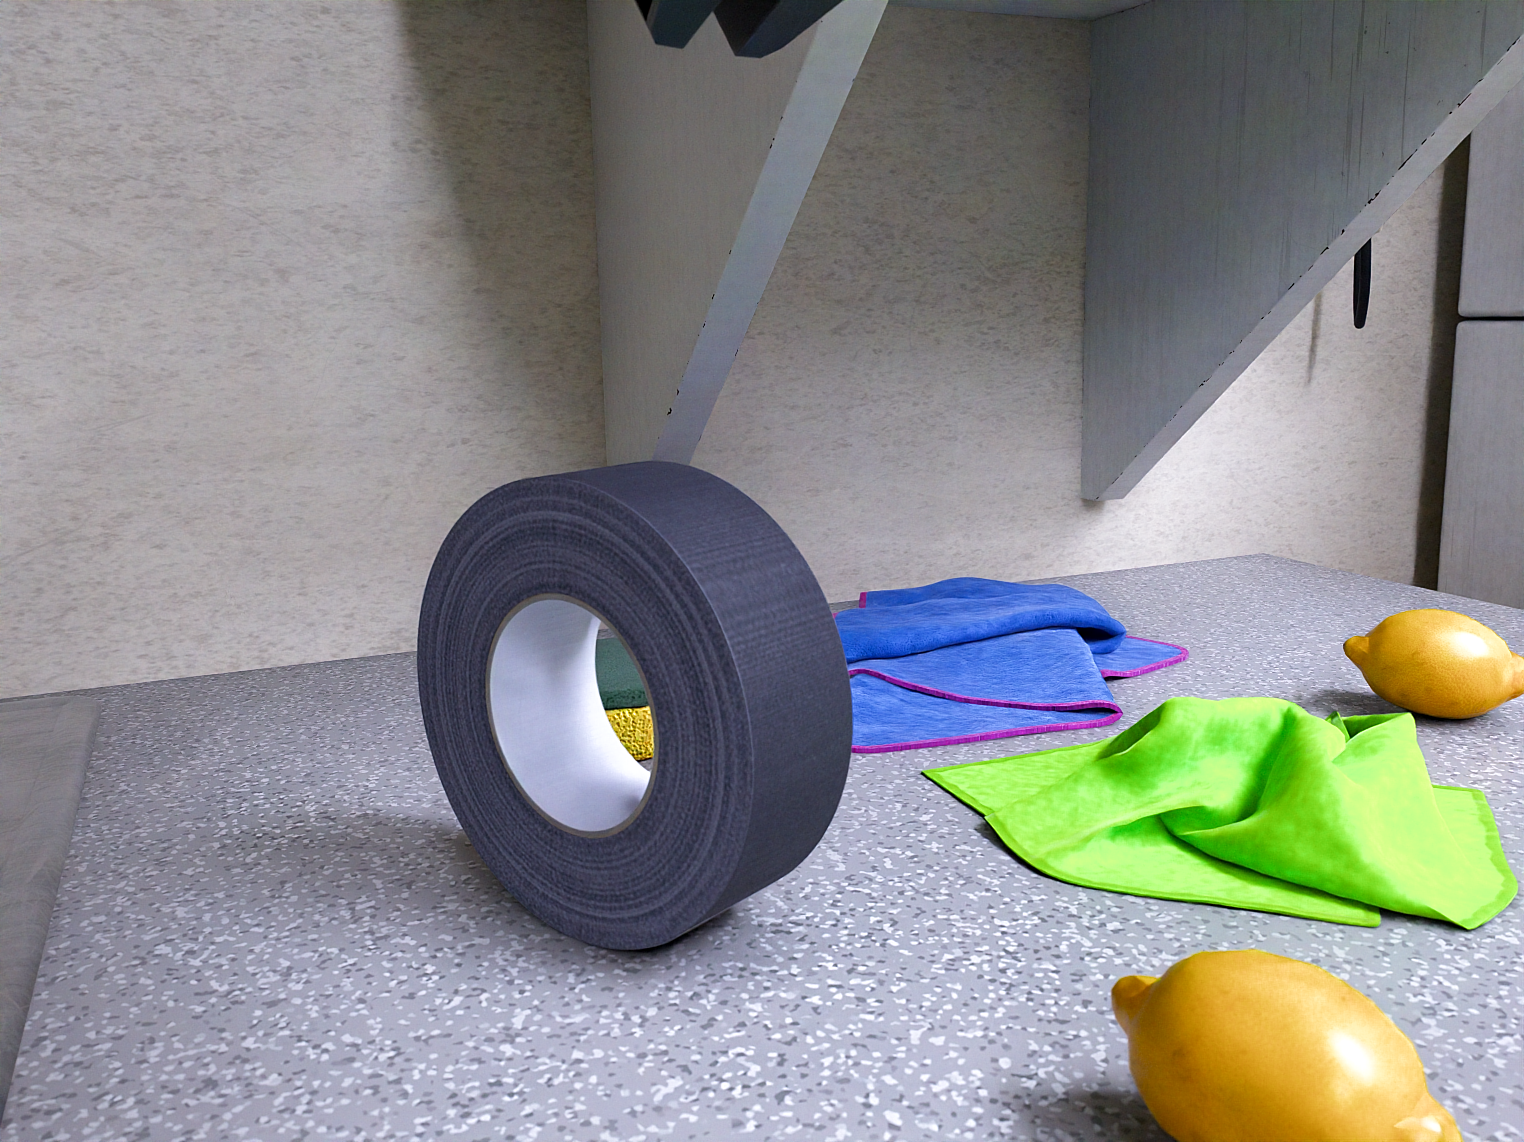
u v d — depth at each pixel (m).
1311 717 0.468
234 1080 0.336
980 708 0.623
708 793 0.362
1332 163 0.699
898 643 0.684
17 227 0.657
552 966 0.391
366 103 0.709
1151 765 0.479
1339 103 0.691
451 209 0.735
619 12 0.691
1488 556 0.991
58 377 0.675
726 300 0.609
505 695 0.420
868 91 0.819
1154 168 0.828
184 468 0.704
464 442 0.759
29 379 0.670
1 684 0.688
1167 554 0.969
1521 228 0.942
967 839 0.477
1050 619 0.695
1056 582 0.909
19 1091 0.333
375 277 0.726
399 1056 0.345
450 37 0.720
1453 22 0.626
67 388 0.677
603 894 0.396
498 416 0.764
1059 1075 0.331
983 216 0.865
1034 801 0.487
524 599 0.397
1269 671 0.682
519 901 0.422
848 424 0.852
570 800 0.416
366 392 0.734
